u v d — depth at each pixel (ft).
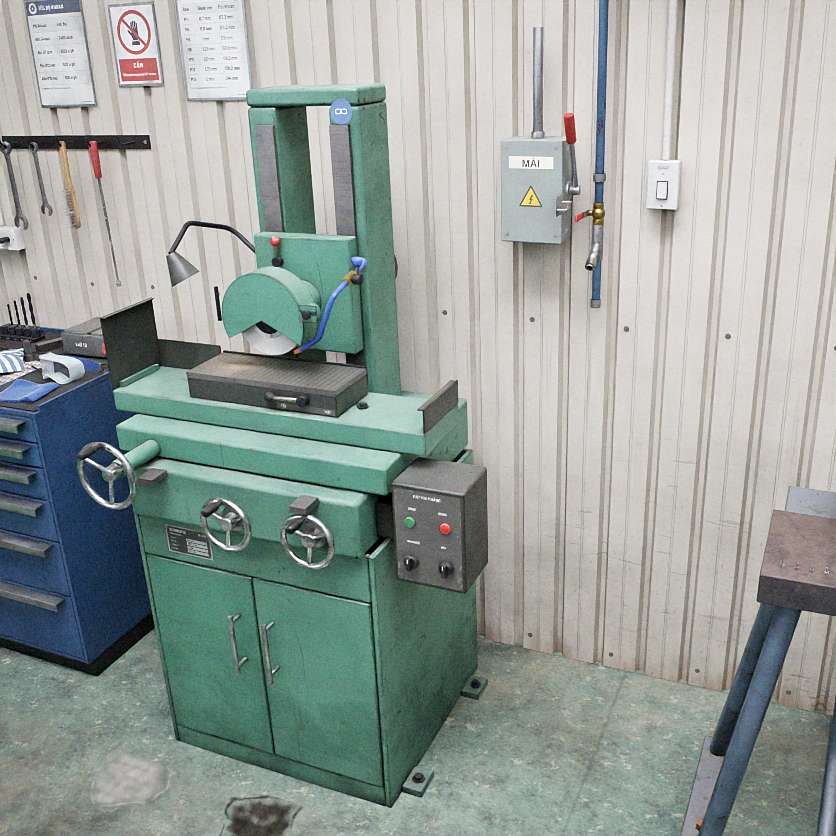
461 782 7.828
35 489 8.482
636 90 7.104
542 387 8.348
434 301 8.534
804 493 6.545
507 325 8.264
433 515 6.404
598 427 8.269
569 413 8.334
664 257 7.546
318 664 7.294
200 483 6.983
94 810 7.671
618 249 7.674
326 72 8.071
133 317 7.660
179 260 6.868
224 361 7.440
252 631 7.460
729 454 7.870
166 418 7.430
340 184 7.130
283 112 7.263
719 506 8.078
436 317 8.586
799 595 5.393
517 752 8.129
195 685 8.003
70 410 8.500
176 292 9.689
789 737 8.141
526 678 9.054
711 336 7.626
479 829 7.354
